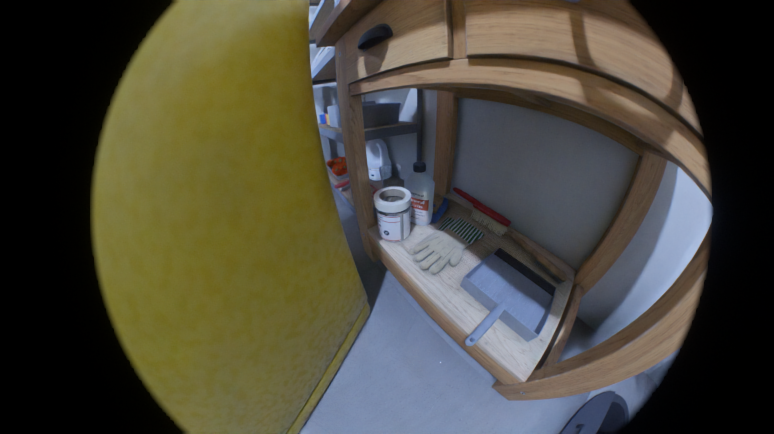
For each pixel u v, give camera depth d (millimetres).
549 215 473
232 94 95
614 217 251
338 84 397
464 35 115
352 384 342
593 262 317
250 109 122
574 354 284
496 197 646
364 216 598
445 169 760
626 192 204
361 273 702
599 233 317
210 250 107
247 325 142
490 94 446
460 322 346
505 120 488
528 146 460
